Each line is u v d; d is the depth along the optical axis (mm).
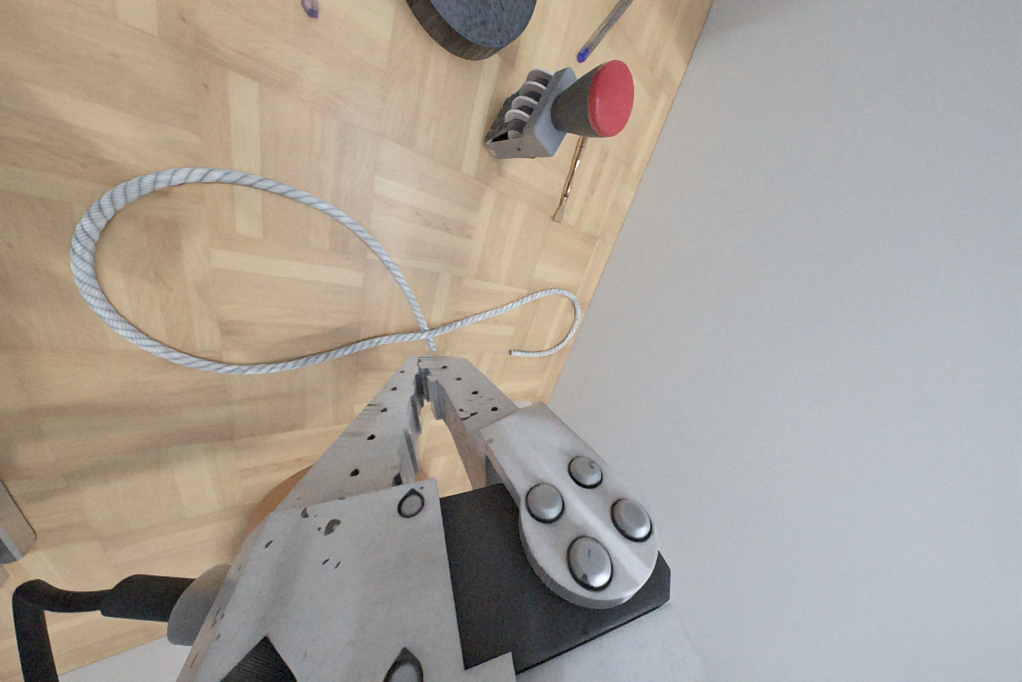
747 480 222
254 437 203
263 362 183
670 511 271
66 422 141
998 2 129
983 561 134
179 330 151
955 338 145
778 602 202
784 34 205
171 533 200
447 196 200
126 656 218
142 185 117
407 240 199
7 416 127
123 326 134
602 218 300
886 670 158
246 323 168
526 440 52
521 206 238
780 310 209
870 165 171
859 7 172
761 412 217
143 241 129
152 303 140
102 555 179
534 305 305
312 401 215
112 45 99
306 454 234
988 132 135
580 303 350
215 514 212
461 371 91
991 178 135
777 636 201
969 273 141
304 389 207
